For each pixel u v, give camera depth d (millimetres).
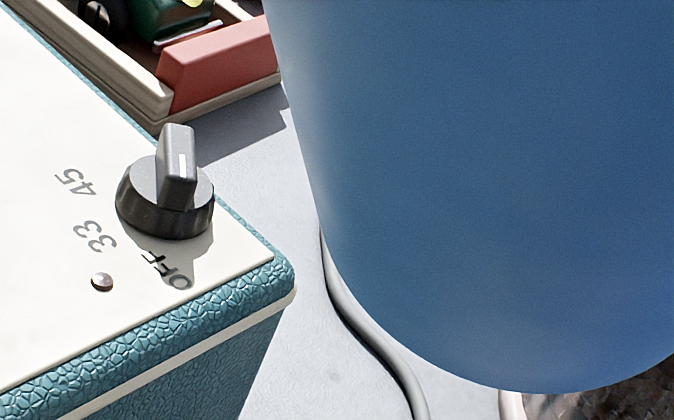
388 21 73
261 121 528
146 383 276
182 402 304
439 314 111
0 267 272
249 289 299
